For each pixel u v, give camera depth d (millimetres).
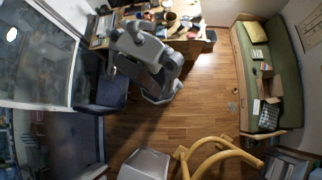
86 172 1525
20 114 1851
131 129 2085
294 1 878
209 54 2132
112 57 983
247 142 1743
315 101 843
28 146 1923
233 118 1932
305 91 1051
